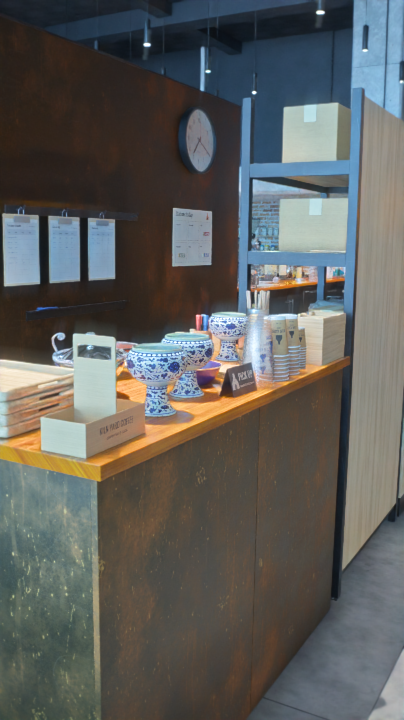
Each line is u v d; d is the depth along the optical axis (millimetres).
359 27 8966
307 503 2210
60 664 1334
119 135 3772
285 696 2044
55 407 1462
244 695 1908
